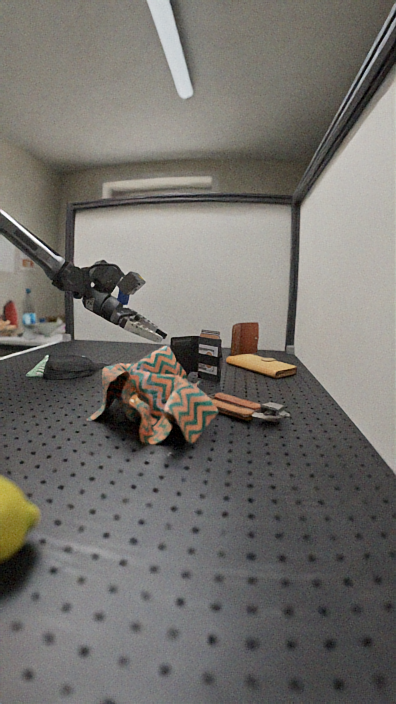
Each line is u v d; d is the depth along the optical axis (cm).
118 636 13.7
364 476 31.3
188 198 102.5
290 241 103.0
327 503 27.1
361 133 41.0
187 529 24.1
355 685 10.2
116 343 115.3
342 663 11.6
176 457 36.5
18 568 17.5
